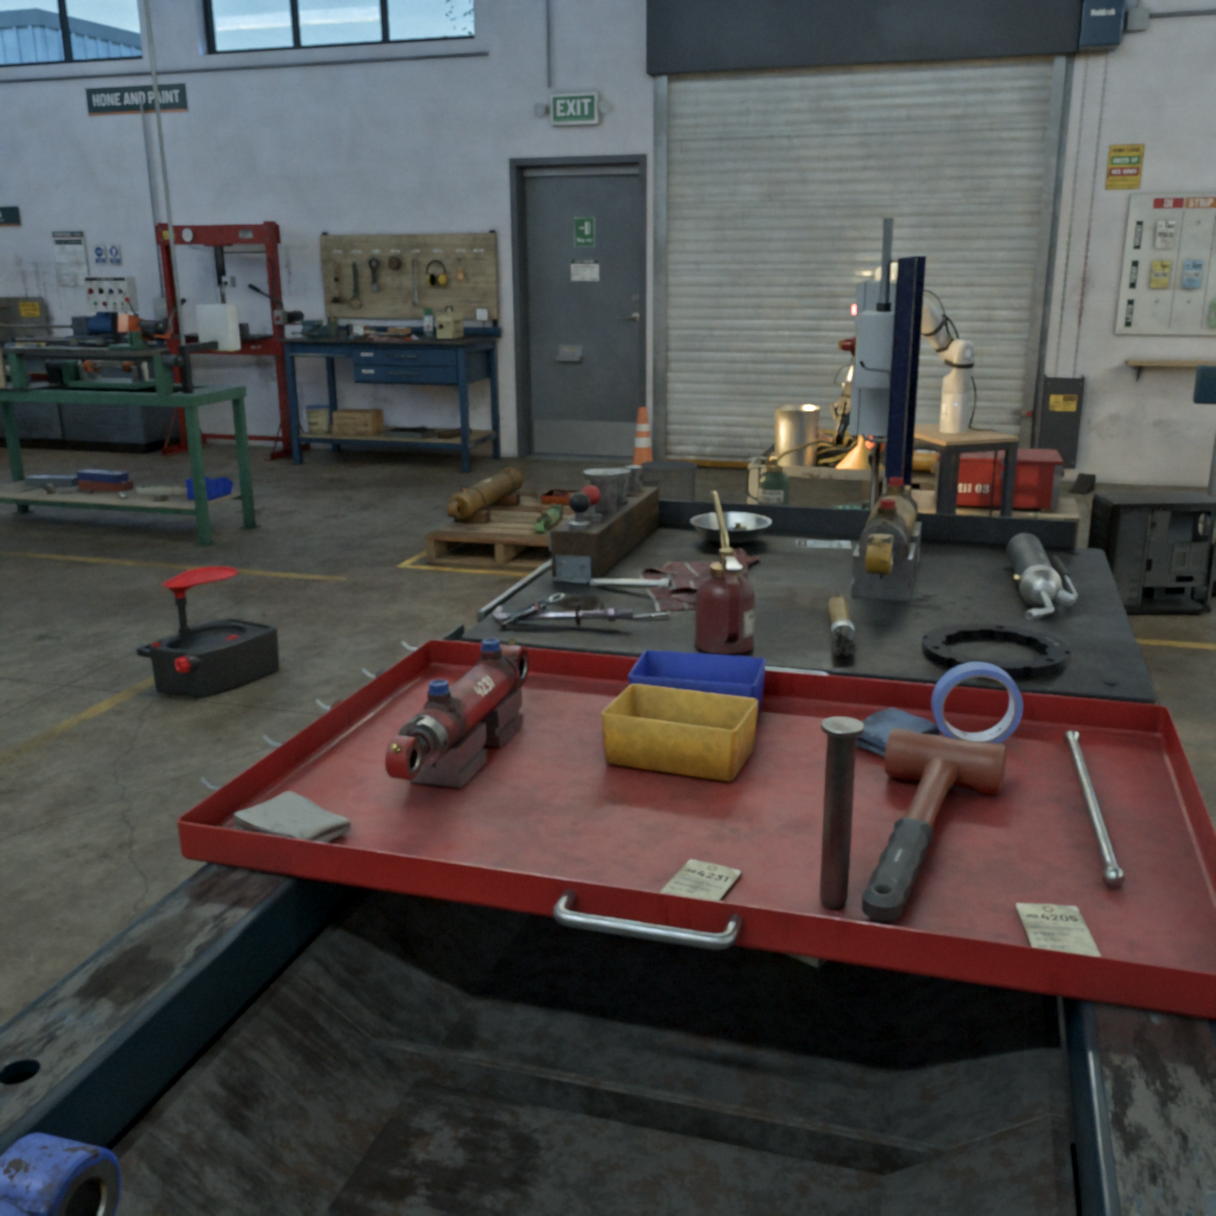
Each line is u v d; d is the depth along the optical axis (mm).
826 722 992
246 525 6912
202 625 4564
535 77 8324
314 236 9130
